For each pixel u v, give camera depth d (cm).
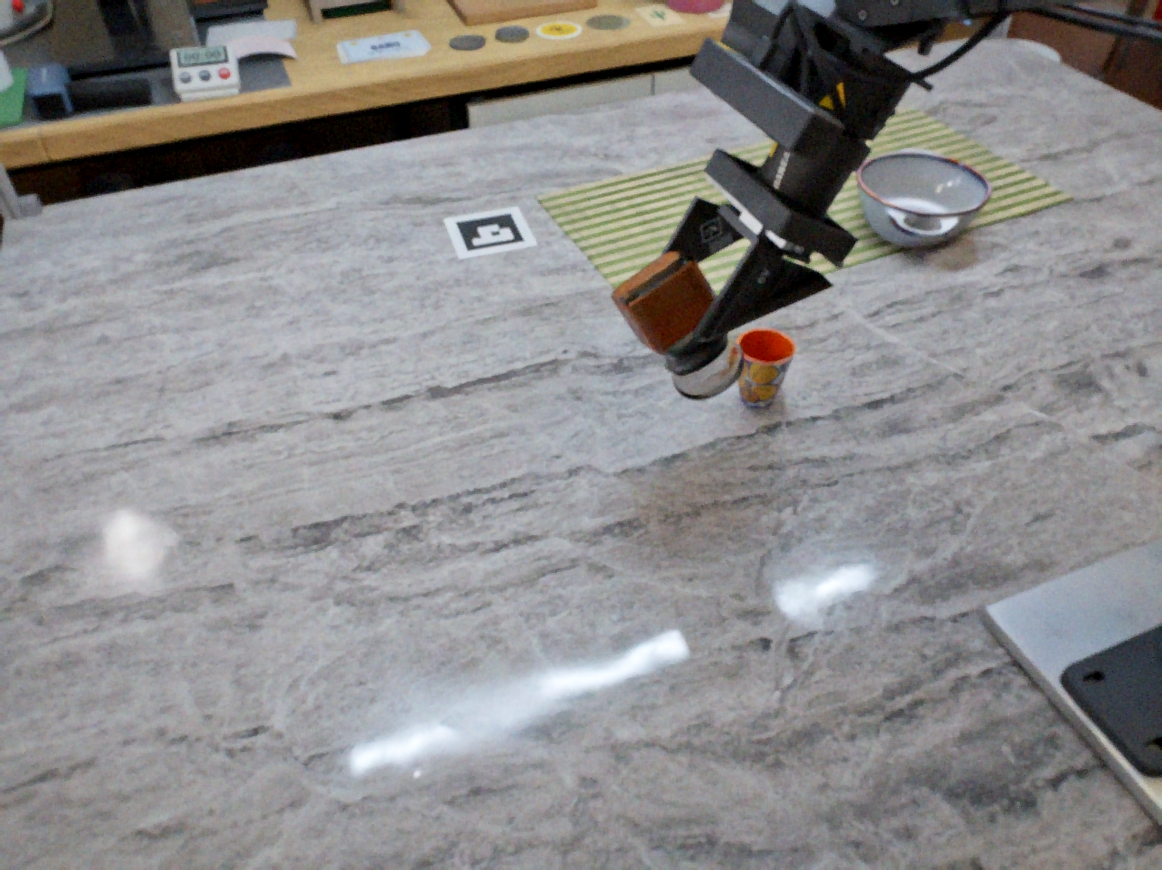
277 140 176.9
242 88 120.4
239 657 60.3
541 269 94.3
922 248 96.5
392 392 80.1
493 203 104.6
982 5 47.1
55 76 113.9
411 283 92.7
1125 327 85.9
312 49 130.8
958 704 57.2
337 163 112.4
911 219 91.0
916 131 116.7
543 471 72.7
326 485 71.8
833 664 59.4
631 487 71.3
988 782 53.4
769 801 52.7
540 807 52.6
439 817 52.2
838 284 91.7
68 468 73.5
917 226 91.5
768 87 53.0
